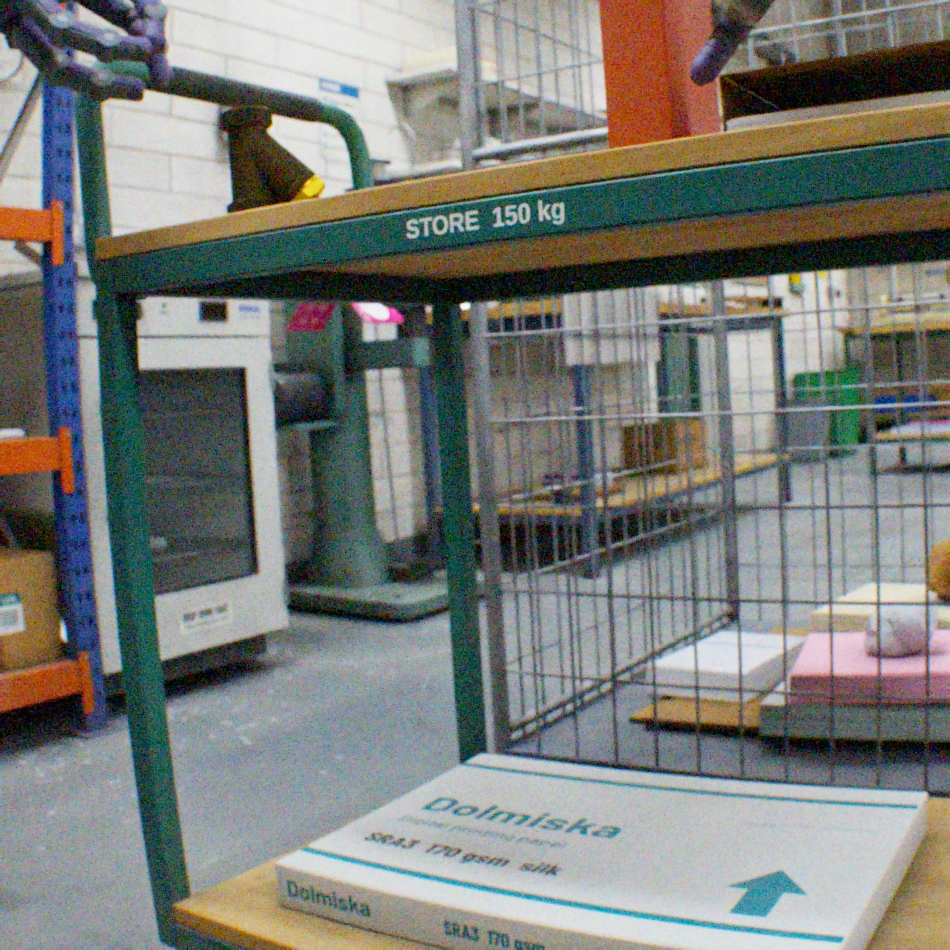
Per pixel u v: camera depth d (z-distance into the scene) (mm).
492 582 1391
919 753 1234
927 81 745
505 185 695
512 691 2379
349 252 755
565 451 5012
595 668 2534
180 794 1769
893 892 810
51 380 2122
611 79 917
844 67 705
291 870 860
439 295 1263
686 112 812
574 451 5078
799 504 5182
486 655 2714
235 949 825
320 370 3414
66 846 1520
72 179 2164
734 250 1107
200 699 2368
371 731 2126
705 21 905
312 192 864
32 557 2074
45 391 2275
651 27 834
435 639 2911
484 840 911
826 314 8371
